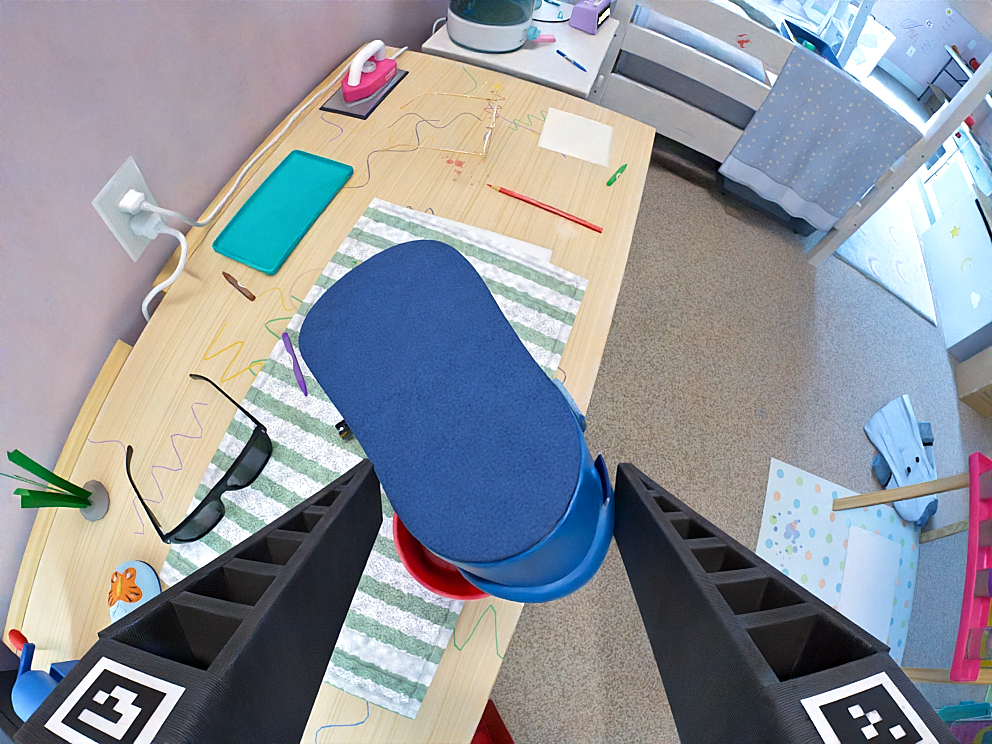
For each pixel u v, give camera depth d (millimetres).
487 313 136
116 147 360
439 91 686
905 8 2287
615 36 1092
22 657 246
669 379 1252
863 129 982
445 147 635
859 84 889
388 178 600
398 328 145
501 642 415
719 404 1245
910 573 1118
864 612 1054
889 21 2509
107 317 449
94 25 247
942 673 585
